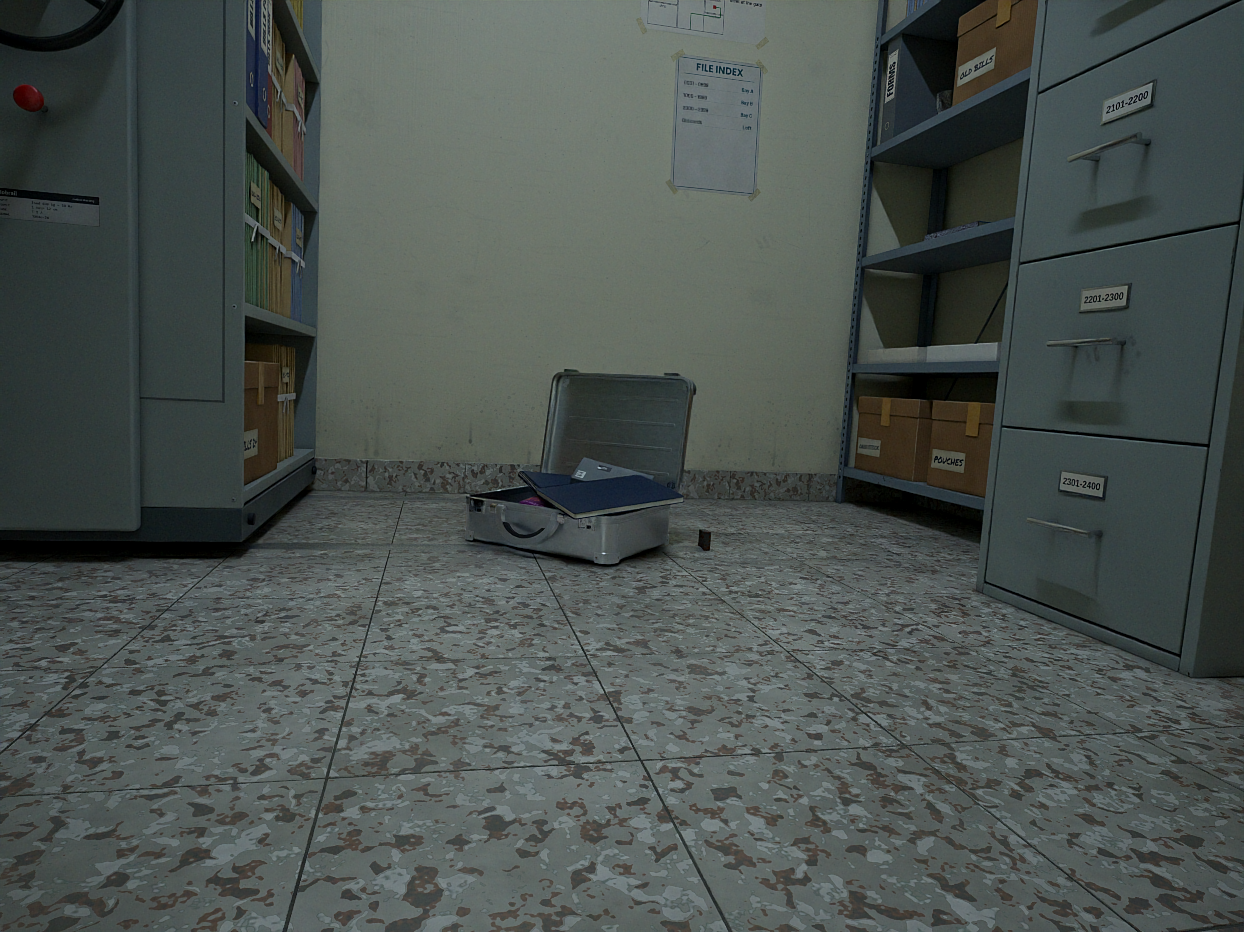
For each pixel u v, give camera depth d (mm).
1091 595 1298
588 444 2005
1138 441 1221
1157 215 1200
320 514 2002
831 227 2676
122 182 1343
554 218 2466
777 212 2627
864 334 2750
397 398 2422
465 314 2439
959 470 2157
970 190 2602
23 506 1366
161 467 1440
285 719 832
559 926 540
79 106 1316
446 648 1075
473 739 810
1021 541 1457
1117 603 1248
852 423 2779
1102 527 1281
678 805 705
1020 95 2026
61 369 1355
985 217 2526
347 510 2080
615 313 2544
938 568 1771
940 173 2719
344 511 2063
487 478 2503
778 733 866
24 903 533
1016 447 1477
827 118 2628
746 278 2630
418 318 2409
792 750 827
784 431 2725
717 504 2565
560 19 2401
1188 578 1133
